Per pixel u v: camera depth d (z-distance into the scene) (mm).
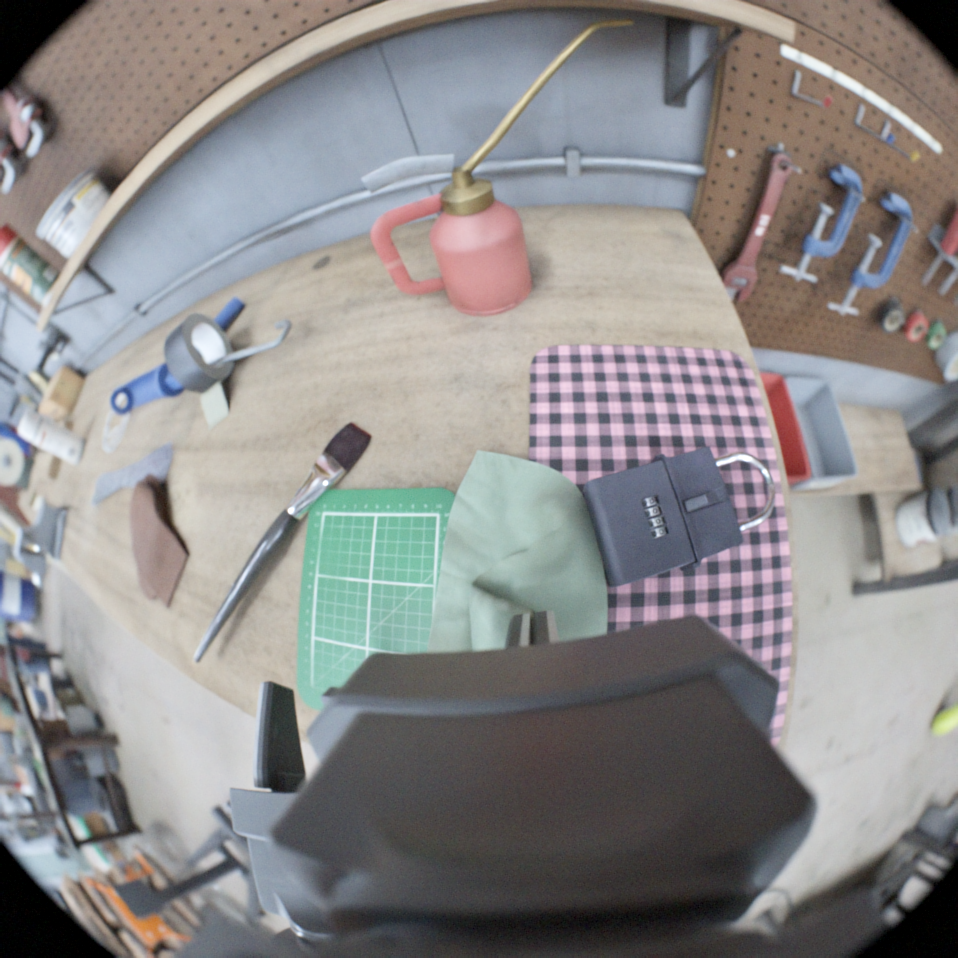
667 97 191
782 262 330
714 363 246
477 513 236
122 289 400
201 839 741
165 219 301
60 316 384
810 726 658
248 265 439
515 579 210
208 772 936
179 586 269
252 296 422
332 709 62
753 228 287
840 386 576
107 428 438
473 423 266
